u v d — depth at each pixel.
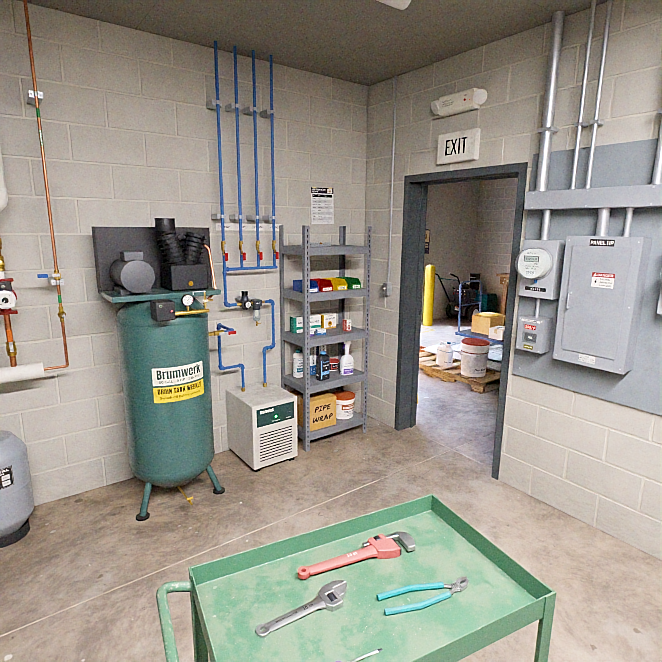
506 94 2.822
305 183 3.580
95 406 2.956
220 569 1.206
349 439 3.794
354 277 4.034
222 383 3.459
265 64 3.225
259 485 3.106
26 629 1.984
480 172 3.024
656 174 2.180
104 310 2.888
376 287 3.978
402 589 1.161
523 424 2.997
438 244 8.559
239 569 1.232
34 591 2.189
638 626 2.031
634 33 2.255
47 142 2.565
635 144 2.291
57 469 2.888
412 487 3.101
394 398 3.962
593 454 2.658
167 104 2.895
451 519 1.422
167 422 2.637
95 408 2.958
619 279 2.308
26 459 2.536
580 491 2.745
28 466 2.569
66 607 2.100
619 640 1.961
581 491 2.740
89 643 1.920
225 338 3.409
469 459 3.486
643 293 2.334
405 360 3.860
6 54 2.396
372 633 1.050
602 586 2.257
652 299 2.312
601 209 2.380
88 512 2.795
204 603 1.129
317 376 3.625
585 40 2.435
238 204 3.161
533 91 2.687
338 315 3.989
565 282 2.532
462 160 3.083
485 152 2.984
